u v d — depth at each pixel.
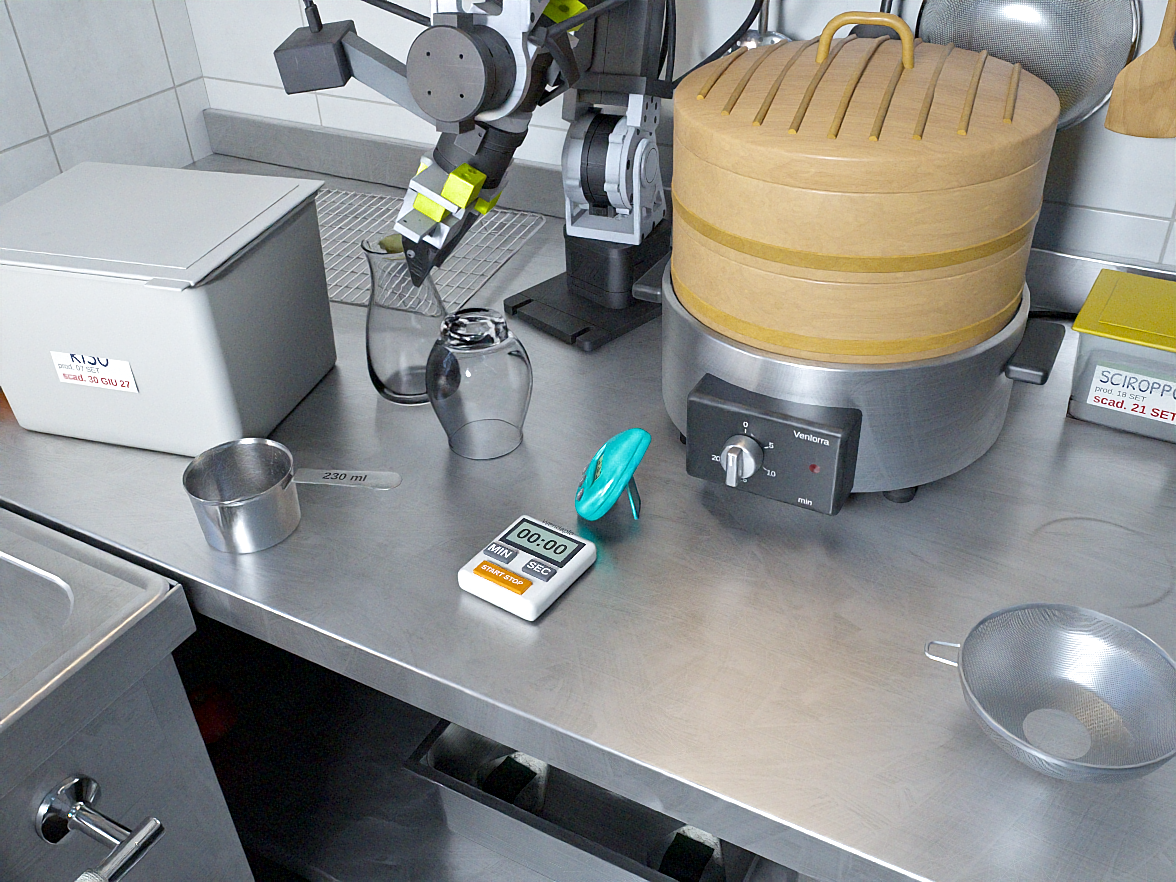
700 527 0.798
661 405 0.935
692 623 0.716
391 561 0.780
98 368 0.861
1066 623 0.657
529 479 0.855
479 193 0.835
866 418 0.753
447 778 0.987
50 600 0.800
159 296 0.796
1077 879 0.554
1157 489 0.814
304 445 0.906
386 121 1.352
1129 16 0.864
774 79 0.739
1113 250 1.008
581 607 0.733
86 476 0.881
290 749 1.147
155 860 0.830
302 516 0.827
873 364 0.734
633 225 1.039
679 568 0.762
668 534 0.793
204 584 0.772
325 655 0.740
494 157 0.821
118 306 0.814
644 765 0.625
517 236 1.200
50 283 0.821
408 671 0.698
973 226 0.691
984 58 0.771
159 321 0.811
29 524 0.830
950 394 0.754
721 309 0.768
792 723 0.645
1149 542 0.765
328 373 1.002
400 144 1.336
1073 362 0.967
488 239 1.234
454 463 0.876
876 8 0.998
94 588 0.769
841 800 0.599
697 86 0.765
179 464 0.890
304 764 1.130
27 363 0.884
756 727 0.643
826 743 0.631
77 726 0.719
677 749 0.632
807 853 0.593
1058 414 0.901
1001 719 0.641
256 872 1.389
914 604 0.723
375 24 1.282
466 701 0.682
